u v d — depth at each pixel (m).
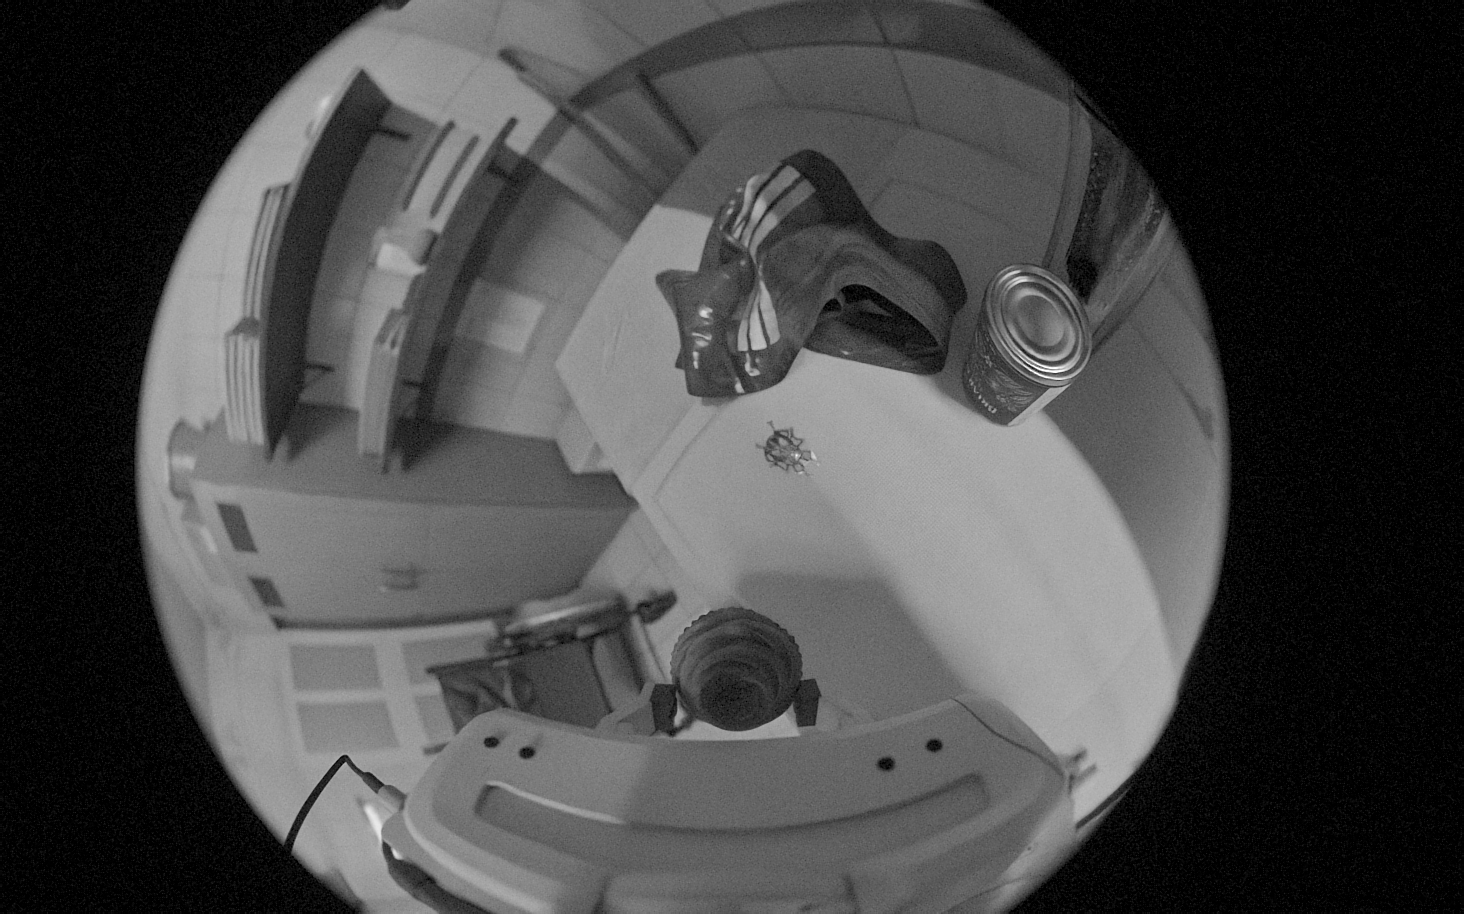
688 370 0.264
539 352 1.106
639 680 1.020
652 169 0.806
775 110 0.285
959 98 0.087
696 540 0.317
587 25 0.174
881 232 0.211
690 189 0.374
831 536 0.236
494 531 1.009
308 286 0.372
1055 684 0.091
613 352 0.433
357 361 0.671
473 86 0.323
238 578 0.301
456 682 0.908
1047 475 0.130
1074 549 0.108
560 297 1.002
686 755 0.077
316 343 0.523
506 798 0.052
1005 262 0.142
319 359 0.559
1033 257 0.122
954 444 0.181
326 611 0.672
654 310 0.388
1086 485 0.105
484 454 1.074
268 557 0.405
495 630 2.199
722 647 0.119
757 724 0.107
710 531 0.307
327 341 0.551
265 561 0.398
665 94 0.369
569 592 1.679
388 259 0.463
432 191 0.356
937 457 0.189
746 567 0.280
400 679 1.358
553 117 0.527
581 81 0.382
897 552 0.201
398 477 0.741
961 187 0.154
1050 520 0.126
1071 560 0.108
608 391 0.429
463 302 0.806
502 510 0.971
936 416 0.190
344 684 1.003
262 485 0.347
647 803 0.057
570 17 0.148
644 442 0.375
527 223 0.750
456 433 1.045
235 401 0.226
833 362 0.245
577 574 1.577
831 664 0.219
